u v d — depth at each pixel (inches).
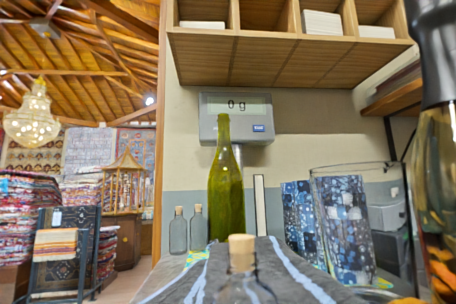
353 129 29.29
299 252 15.30
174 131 26.40
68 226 94.48
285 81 27.61
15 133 181.48
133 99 327.53
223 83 27.53
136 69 265.36
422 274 13.05
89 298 92.94
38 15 212.11
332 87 29.72
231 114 23.86
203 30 18.92
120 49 229.57
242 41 20.00
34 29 211.14
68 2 188.25
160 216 24.26
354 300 6.35
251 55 22.10
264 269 10.07
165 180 25.11
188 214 24.65
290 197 18.10
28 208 93.07
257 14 23.88
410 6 8.28
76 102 324.76
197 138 26.55
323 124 28.92
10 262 88.52
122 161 137.66
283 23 23.14
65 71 266.53
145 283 12.48
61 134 353.92
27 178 96.03
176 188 25.07
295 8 20.53
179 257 17.41
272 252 11.67
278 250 11.98
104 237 106.58
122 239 126.96
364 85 30.92
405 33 21.78
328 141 28.50
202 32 18.87
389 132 29.62
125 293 96.45
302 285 8.04
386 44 21.18
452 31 7.35
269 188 26.33
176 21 20.85
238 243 4.80
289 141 27.87
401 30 22.22
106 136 361.61
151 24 187.14
